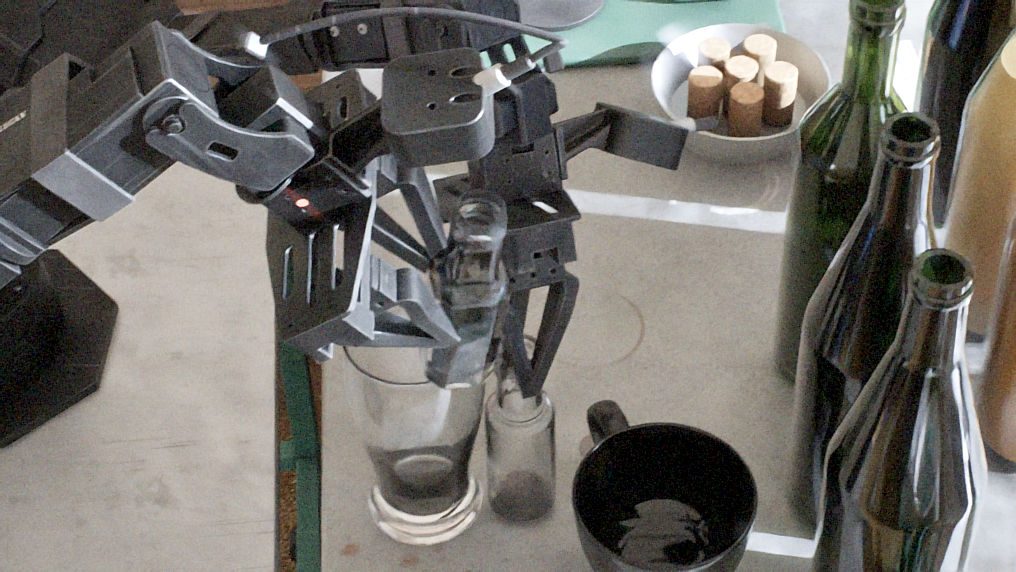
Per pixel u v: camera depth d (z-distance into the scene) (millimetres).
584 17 1546
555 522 1224
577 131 1127
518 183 1109
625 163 1449
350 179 919
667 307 1349
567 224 1058
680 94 1496
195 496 1486
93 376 1558
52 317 1569
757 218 1407
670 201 1421
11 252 895
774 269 1372
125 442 1523
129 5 1277
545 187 1115
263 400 1550
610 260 1381
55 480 1499
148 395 1556
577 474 1161
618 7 1562
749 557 1204
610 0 1568
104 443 1523
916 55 1529
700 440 1187
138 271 1650
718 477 1192
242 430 1529
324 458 1263
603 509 1201
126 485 1494
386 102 892
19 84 1252
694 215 1410
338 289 910
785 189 1428
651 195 1425
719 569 1130
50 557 1450
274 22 1161
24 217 895
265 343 1592
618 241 1394
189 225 1687
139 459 1511
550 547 1211
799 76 1493
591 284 1365
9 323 1513
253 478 1497
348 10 1123
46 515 1476
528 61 879
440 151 890
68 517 1475
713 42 1469
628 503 1212
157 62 866
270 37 913
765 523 1221
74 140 868
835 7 1571
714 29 1503
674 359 1316
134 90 859
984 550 1205
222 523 1468
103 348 1579
